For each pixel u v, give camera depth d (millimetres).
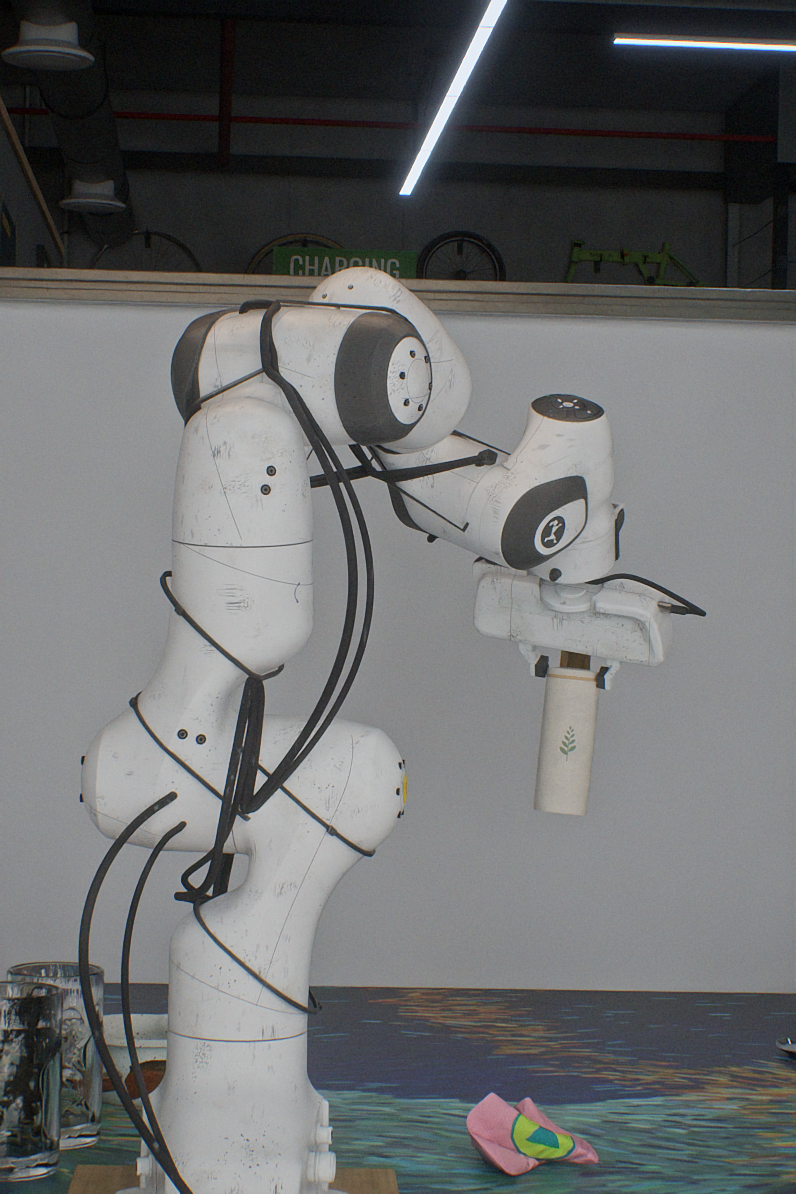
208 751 1814
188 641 1806
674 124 12995
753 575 3048
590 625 2339
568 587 2344
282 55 11892
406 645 3026
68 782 3005
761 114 12135
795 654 3050
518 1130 2058
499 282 2992
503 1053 2601
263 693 1797
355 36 11453
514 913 3032
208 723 1814
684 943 3043
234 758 1771
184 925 1840
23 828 3002
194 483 1790
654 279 12868
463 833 3029
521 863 3033
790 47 8928
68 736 3005
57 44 7754
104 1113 2255
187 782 1813
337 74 12294
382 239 12877
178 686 1810
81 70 8536
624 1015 2859
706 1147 2172
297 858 1807
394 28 11273
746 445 3047
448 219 12903
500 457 2217
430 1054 2585
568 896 3035
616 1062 2565
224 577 1786
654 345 3042
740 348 3047
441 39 11472
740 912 3046
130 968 3009
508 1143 2067
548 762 2387
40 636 3004
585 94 12636
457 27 8867
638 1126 2253
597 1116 2293
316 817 1802
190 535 1795
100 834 3007
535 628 2368
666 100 12738
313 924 1844
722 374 3046
